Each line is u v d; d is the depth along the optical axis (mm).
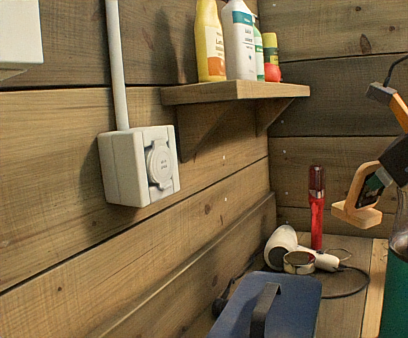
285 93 634
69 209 361
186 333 540
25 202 311
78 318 370
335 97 818
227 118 711
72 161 364
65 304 354
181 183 562
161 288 482
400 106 477
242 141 785
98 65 391
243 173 796
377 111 772
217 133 672
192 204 595
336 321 527
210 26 463
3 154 289
